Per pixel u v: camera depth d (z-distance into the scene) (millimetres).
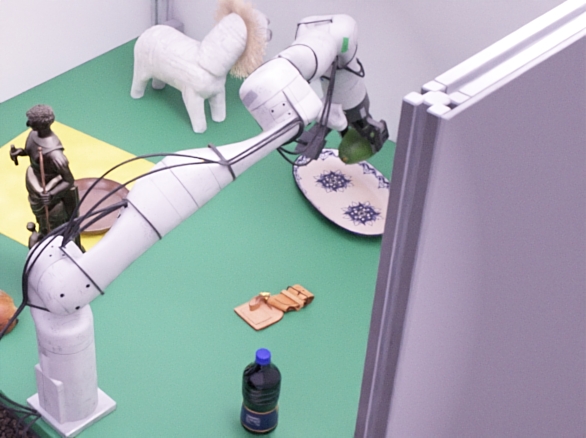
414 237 1046
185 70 2504
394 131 2481
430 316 1121
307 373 2007
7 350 2104
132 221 1731
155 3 2871
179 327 2116
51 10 2688
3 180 2494
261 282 2191
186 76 2508
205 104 2660
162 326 2121
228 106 2647
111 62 2829
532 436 1499
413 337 1120
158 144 2555
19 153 2042
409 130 992
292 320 2108
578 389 1525
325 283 2176
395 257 1084
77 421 1942
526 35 1041
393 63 2396
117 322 2138
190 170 1725
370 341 1162
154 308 2159
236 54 2454
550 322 1337
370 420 1230
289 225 2311
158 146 2549
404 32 2336
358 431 1247
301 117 1709
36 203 2061
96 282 1751
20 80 2734
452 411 1279
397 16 2331
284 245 2267
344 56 1987
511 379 1347
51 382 1891
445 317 1145
